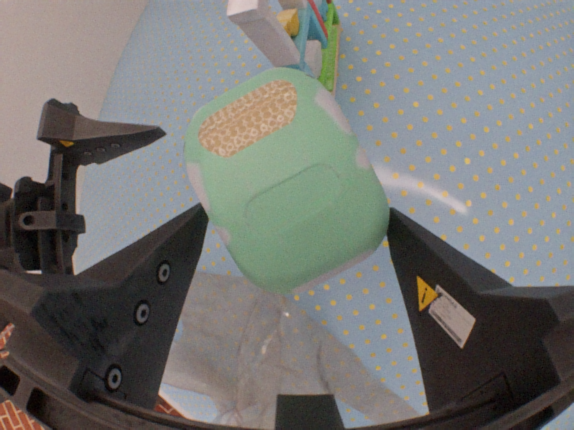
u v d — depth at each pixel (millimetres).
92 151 126
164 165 379
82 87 422
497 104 197
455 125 220
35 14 223
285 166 73
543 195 178
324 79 225
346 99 266
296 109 75
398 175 246
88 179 507
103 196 468
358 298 262
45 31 268
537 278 179
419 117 235
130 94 436
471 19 197
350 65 263
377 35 248
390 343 246
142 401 54
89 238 504
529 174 186
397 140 246
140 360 57
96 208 484
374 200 76
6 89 249
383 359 248
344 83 266
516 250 193
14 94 272
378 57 249
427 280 73
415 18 227
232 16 110
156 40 413
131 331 55
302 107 75
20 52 240
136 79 431
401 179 245
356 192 74
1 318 109
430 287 70
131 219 418
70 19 305
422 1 220
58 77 354
